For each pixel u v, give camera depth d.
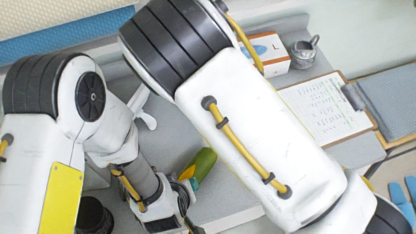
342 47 1.583
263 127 0.347
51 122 0.367
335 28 1.462
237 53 0.344
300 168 0.351
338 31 1.484
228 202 1.040
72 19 0.655
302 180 0.352
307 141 0.350
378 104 1.675
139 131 1.149
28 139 0.365
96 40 0.740
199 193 1.053
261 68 0.374
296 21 1.307
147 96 1.125
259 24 1.284
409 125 1.637
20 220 0.339
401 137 1.631
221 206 1.034
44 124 0.365
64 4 0.625
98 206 0.946
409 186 1.983
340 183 0.353
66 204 0.379
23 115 0.377
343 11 1.394
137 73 0.354
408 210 1.877
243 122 0.347
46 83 0.369
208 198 1.046
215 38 0.336
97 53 0.741
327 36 1.488
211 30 0.332
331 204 0.351
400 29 1.616
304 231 0.360
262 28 1.281
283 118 0.347
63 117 0.373
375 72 1.853
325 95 1.208
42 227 0.347
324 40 1.503
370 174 1.906
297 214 0.351
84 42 0.717
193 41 0.333
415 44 1.763
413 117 1.657
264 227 0.532
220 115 0.339
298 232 0.365
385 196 1.970
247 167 0.352
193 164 1.030
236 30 0.375
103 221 0.946
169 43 0.331
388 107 1.676
